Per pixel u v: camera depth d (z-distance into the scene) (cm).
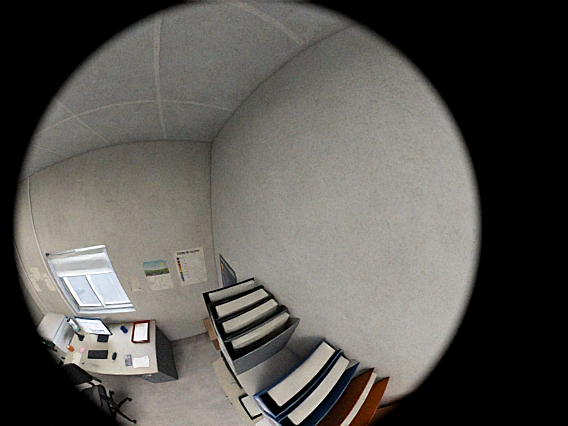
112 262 77.4
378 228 16.1
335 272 25.7
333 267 26.3
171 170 96.5
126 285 88.6
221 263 121.4
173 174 98.6
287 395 10.5
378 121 9.8
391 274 13.0
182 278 127.0
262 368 32.7
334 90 14.0
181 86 29.7
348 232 22.4
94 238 62.4
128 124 41.8
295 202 35.5
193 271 133.1
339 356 17.1
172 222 109.5
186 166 103.2
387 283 13.5
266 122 38.7
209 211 128.2
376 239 16.6
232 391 45.1
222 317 36.7
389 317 11.0
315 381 12.5
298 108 25.3
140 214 89.7
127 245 86.4
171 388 52.1
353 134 16.0
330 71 11.1
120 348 49.4
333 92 14.5
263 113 38.7
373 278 16.7
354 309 19.7
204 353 124.3
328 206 26.3
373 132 12.0
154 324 104.5
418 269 7.7
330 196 25.4
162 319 119.2
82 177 42.4
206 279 144.9
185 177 105.8
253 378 27.8
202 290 145.3
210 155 112.4
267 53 15.6
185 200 111.8
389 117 7.3
